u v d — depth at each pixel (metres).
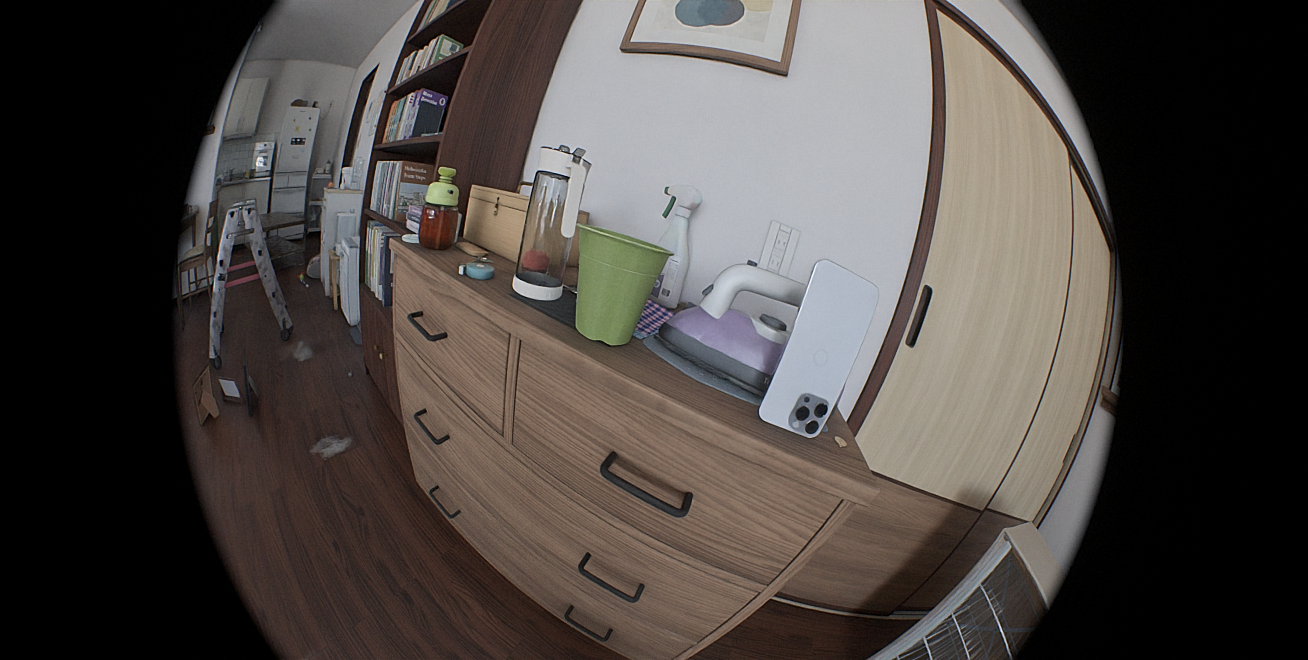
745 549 0.269
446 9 0.490
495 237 0.556
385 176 0.700
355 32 0.924
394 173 0.676
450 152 0.521
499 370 0.353
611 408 0.296
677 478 0.282
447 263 0.400
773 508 0.249
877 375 0.520
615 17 0.582
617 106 0.641
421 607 0.388
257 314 0.633
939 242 0.422
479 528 0.504
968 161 0.331
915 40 0.293
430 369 0.441
